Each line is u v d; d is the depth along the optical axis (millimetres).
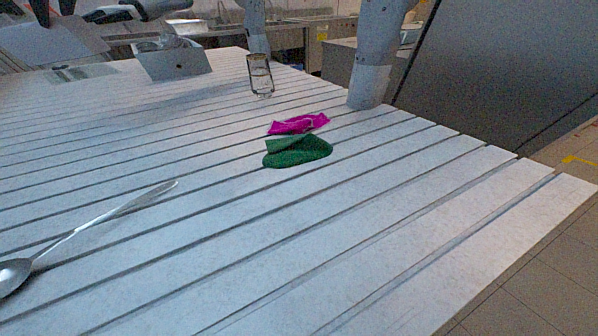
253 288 228
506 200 311
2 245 278
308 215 301
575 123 655
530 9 611
